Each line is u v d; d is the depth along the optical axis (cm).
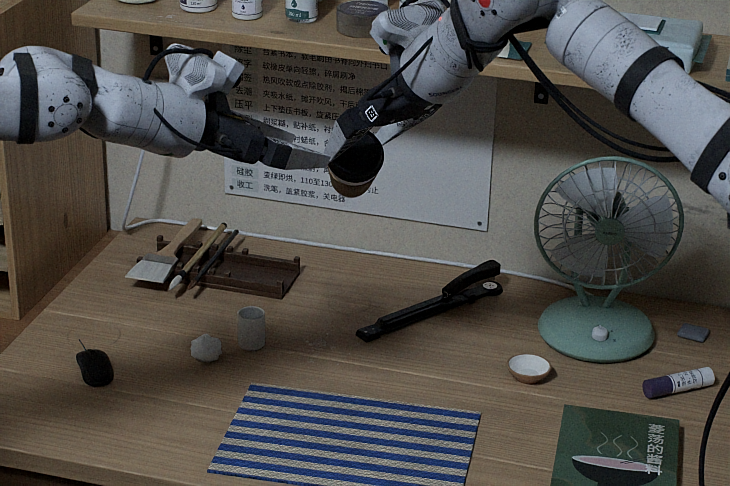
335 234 234.0
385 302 218.9
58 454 183.1
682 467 183.8
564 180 219.3
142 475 180.0
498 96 216.5
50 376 198.8
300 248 233.6
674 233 218.1
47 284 224.7
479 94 216.6
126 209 230.0
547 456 185.2
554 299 221.0
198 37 201.0
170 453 183.8
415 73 155.6
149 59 229.8
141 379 198.7
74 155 227.2
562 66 190.7
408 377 200.7
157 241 229.5
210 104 158.1
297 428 188.6
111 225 245.0
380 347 207.5
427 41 152.7
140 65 230.7
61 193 224.8
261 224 236.9
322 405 193.5
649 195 216.6
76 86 141.9
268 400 194.2
